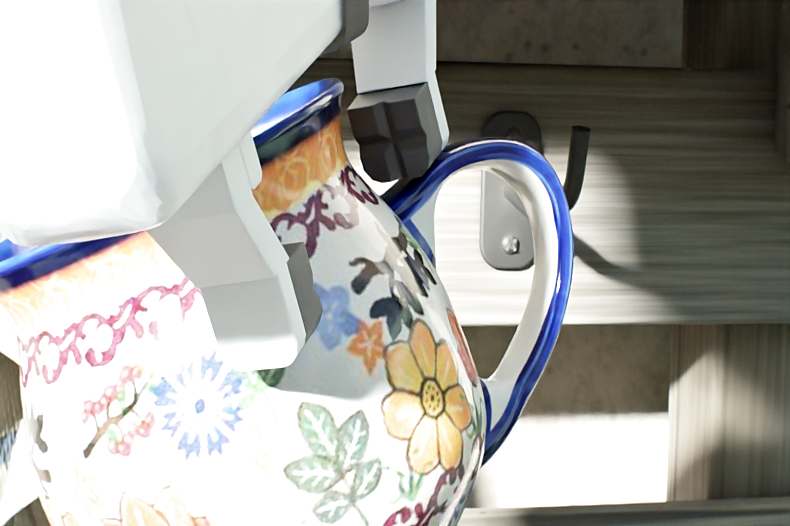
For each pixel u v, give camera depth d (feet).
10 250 1.529
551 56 2.568
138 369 1.343
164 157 1.079
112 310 1.353
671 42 2.613
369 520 1.359
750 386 2.443
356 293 1.373
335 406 1.345
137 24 1.067
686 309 2.346
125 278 1.345
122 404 1.347
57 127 1.057
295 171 1.380
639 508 2.368
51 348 1.388
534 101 2.270
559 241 1.564
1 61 1.056
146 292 1.346
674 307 2.342
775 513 2.404
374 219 1.429
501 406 1.542
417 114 1.487
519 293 2.286
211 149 1.131
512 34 2.551
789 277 2.380
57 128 1.058
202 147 1.120
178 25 1.109
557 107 2.279
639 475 2.656
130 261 1.340
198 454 1.332
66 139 1.058
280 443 1.334
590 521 2.336
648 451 2.656
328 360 1.347
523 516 2.317
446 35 2.526
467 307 2.270
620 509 2.360
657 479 2.664
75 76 1.043
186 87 1.109
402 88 1.510
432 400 1.397
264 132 1.351
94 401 1.359
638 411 2.647
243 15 1.180
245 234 1.217
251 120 1.182
